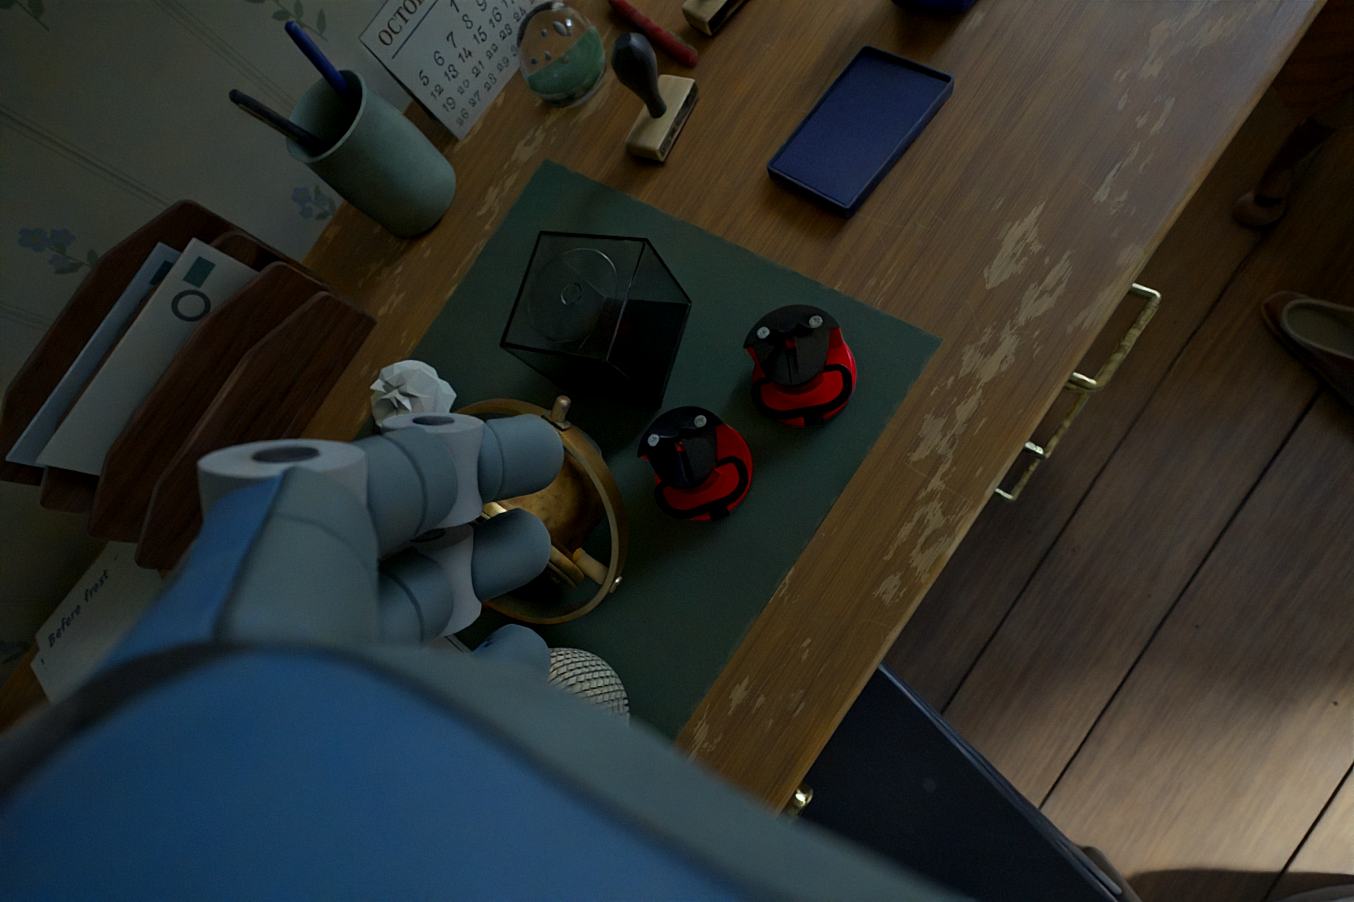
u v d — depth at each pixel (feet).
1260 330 3.048
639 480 1.303
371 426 1.630
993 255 1.159
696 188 1.448
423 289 1.697
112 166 1.596
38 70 1.426
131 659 0.170
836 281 1.261
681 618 1.195
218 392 1.617
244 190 1.833
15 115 1.434
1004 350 1.109
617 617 1.243
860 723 1.904
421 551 0.531
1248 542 2.857
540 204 1.613
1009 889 1.675
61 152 1.517
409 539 0.455
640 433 1.331
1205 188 3.296
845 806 1.862
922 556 1.072
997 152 1.207
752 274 1.331
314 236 2.045
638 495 1.295
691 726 1.140
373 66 1.924
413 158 1.589
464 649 1.347
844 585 1.106
